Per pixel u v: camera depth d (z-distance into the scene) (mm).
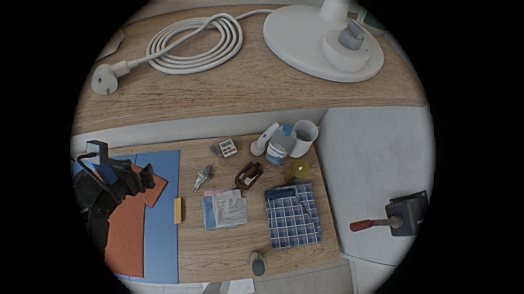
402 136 340
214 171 714
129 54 229
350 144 547
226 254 591
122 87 200
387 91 212
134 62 193
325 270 1316
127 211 625
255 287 1259
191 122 663
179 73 205
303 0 294
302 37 210
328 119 675
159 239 596
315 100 202
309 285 1268
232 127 737
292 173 591
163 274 547
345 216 605
